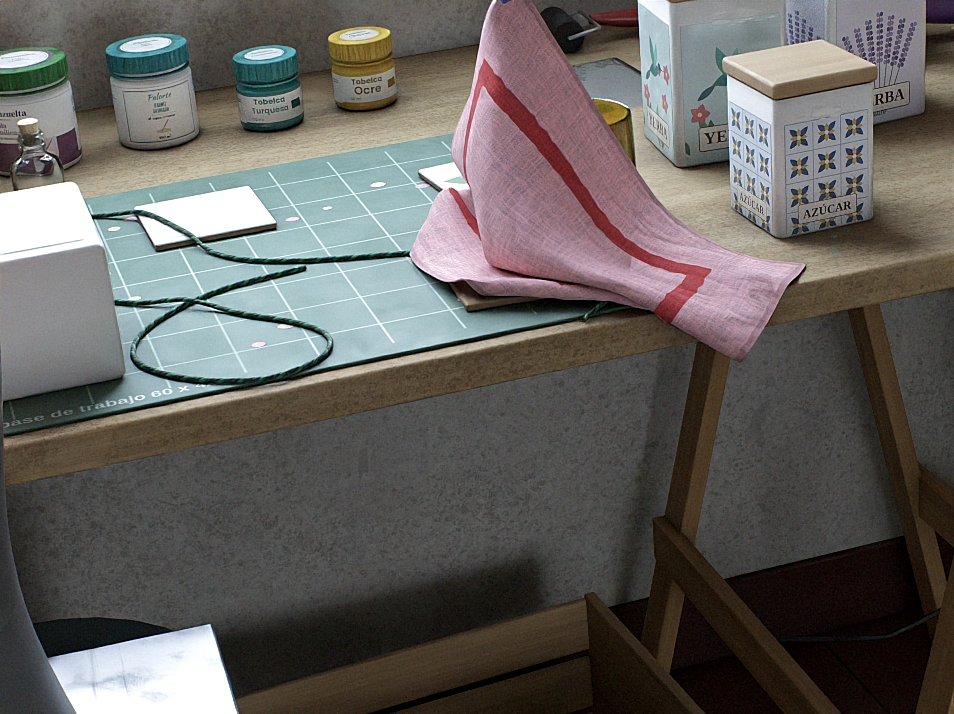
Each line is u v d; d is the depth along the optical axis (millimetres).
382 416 2149
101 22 1904
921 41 1673
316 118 1828
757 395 2283
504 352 1347
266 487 2138
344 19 1974
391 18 1988
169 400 1303
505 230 1398
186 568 2145
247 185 1668
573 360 1365
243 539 2153
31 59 1732
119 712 1180
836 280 1405
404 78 1919
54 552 2092
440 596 2254
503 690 2124
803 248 1455
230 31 1945
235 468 2119
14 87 1707
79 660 1235
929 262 1422
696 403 2132
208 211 1600
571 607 2118
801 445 2326
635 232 1429
